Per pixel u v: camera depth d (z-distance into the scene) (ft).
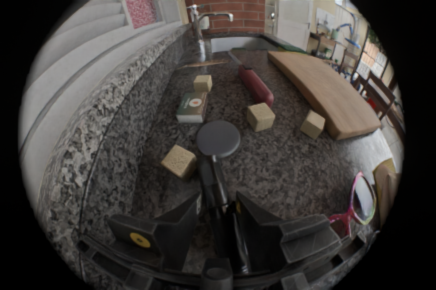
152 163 0.501
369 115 0.408
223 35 2.091
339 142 0.432
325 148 0.433
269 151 0.472
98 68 0.375
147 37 0.765
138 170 0.482
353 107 0.465
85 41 0.287
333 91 0.564
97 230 0.195
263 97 0.538
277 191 0.377
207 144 0.505
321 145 0.446
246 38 2.122
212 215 0.303
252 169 0.440
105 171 0.298
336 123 0.419
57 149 0.171
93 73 0.351
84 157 0.211
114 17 0.380
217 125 0.557
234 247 0.238
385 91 1.027
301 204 0.331
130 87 0.422
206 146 0.501
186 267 0.256
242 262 0.207
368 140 0.385
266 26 11.965
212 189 0.336
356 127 0.383
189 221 0.249
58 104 0.203
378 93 1.433
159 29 0.955
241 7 1.820
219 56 1.130
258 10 1.831
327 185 0.341
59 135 0.214
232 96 0.698
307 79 0.649
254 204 0.264
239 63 0.806
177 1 1.420
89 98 0.294
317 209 0.302
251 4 1.727
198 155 0.501
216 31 2.357
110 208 0.278
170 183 0.442
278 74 0.826
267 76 0.811
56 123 0.201
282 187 0.382
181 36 1.263
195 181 0.439
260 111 0.497
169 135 0.580
